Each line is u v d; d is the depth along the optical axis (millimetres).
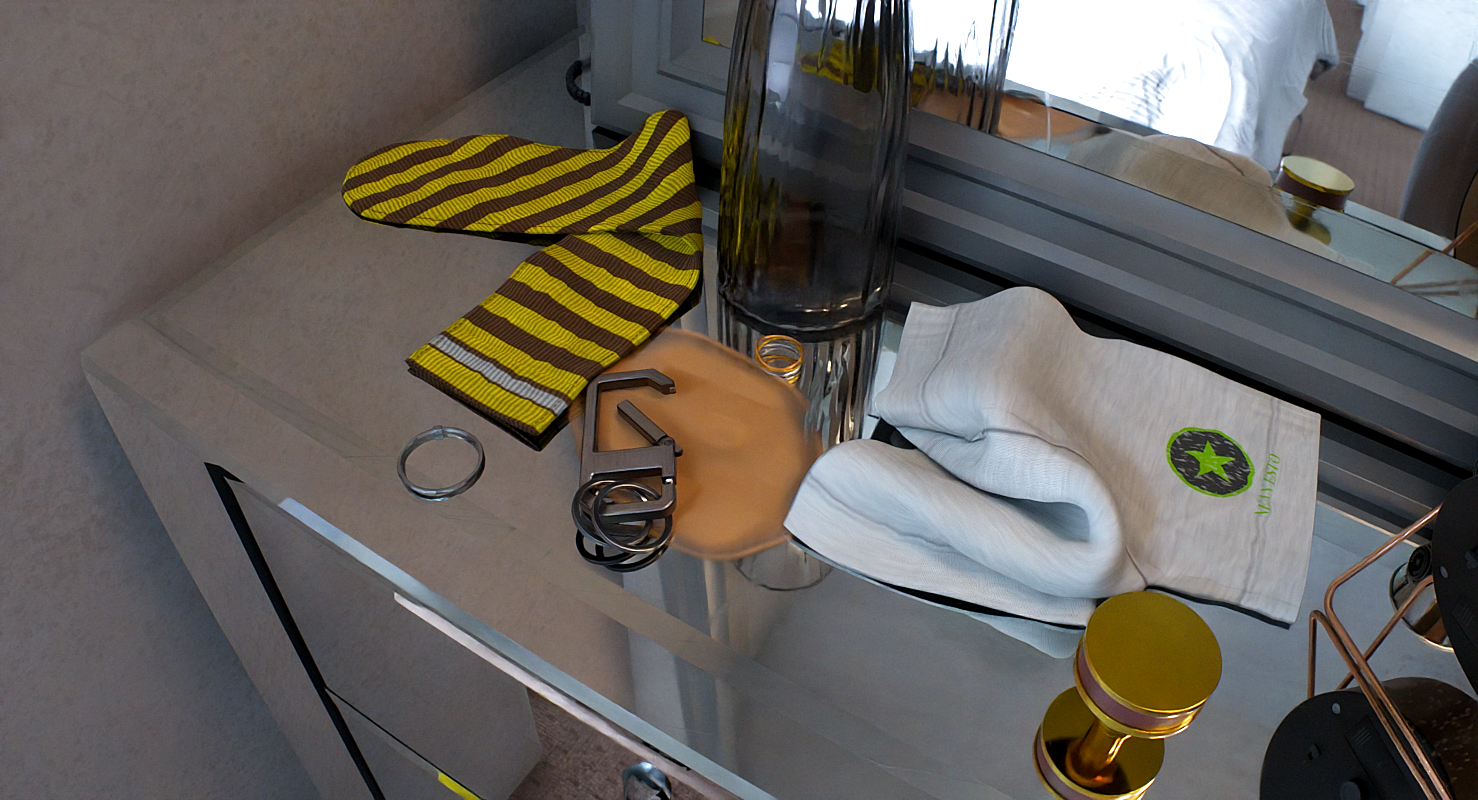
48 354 481
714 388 452
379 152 566
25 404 479
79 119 449
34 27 413
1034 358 423
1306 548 392
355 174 553
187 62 488
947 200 501
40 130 434
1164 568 384
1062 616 372
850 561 389
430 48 628
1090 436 421
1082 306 488
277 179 567
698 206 525
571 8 728
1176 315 462
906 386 432
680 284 492
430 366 453
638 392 449
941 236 507
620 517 394
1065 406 428
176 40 478
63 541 527
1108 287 473
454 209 529
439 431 428
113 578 566
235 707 699
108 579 563
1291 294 431
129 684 604
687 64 539
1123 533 361
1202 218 444
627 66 558
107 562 559
